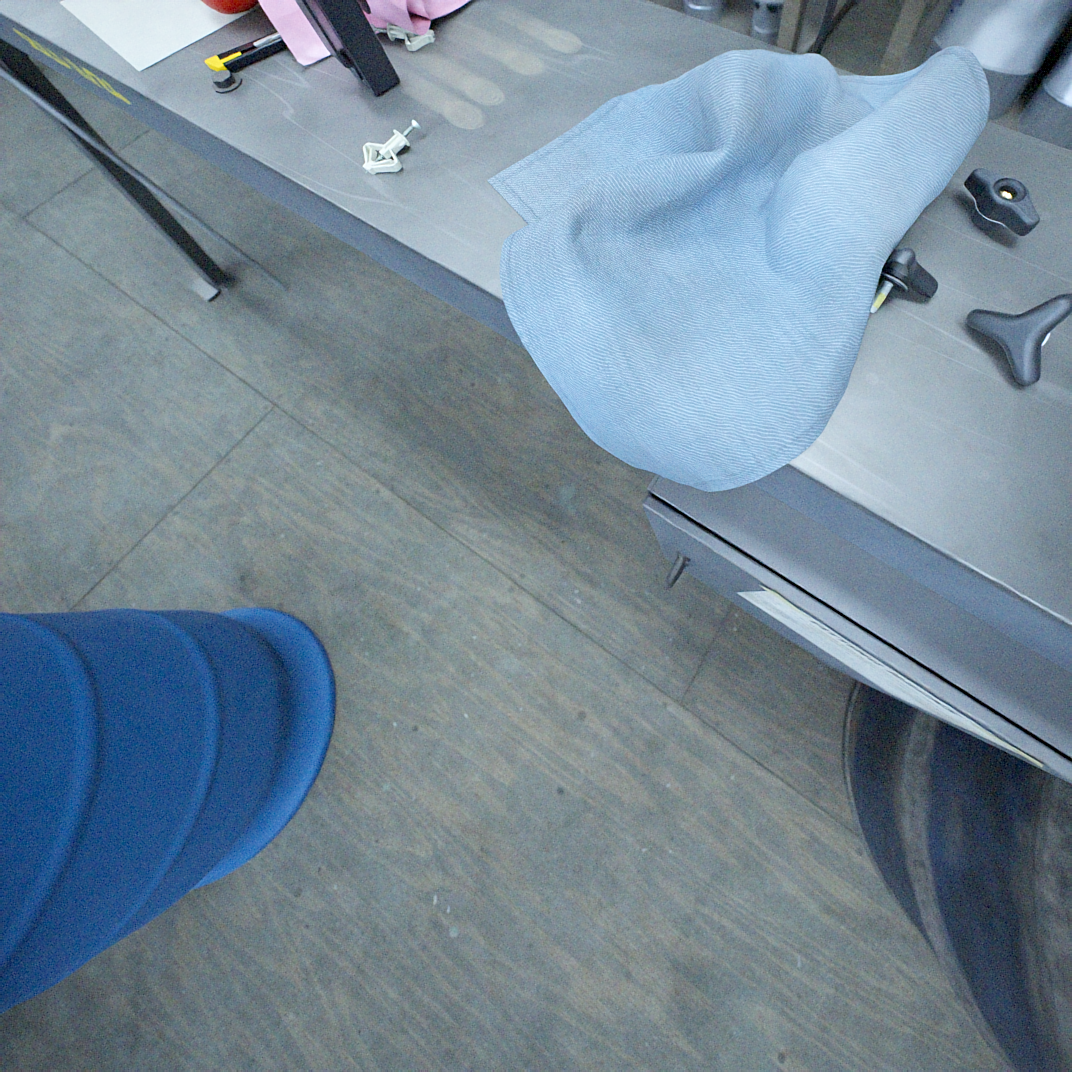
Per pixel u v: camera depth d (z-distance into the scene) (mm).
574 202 333
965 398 312
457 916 864
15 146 1689
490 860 893
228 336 1359
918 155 320
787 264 333
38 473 1212
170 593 1092
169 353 1341
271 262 1459
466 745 965
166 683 708
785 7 1404
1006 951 469
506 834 908
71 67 604
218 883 890
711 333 331
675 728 968
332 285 1420
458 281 422
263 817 878
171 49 477
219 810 742
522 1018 811
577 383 332
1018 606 315
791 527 417
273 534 1138
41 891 534
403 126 426
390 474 1189
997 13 1283
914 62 1601
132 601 1087
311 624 1059
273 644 968
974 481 291
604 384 319
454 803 928
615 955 839
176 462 1215
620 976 828
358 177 403
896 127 313
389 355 1322
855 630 388
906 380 318
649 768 943
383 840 909
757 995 815
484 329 1348
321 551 1120
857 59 1766
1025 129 1440
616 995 819
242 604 1079
